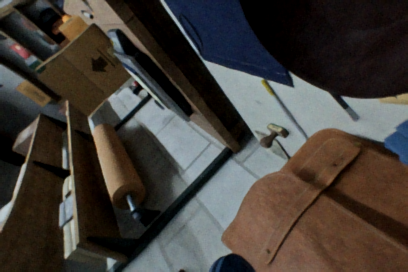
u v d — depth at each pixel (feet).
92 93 3.940
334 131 1.291
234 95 2.189
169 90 2.633
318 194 1.017
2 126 13.117
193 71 2.668
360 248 0.846
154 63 2.445
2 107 12.813
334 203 0.970
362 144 1.165
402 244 0.809
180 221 3.097
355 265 0.834
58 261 3.722
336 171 1.044
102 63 3.866
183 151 3.975
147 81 2.632
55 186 5.244
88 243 2.677
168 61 2.313
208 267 2.508
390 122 0.964
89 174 4.226
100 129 4.978
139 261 3.062
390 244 0.818
